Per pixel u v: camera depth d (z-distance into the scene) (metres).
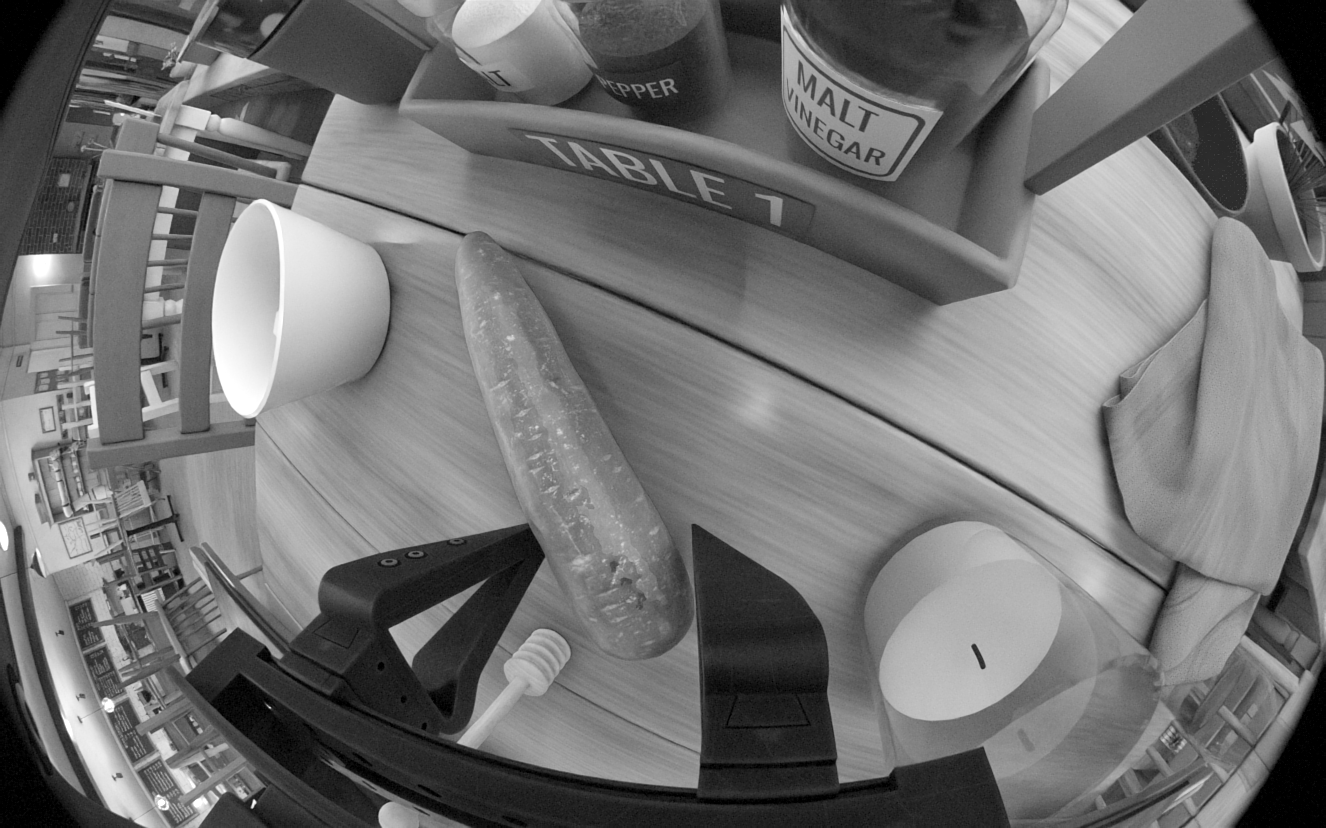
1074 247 0.093
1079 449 0.101
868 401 0.122
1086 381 0.098
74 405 1.104
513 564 0.118
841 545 0.129
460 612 0.106
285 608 0.257
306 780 0.182
